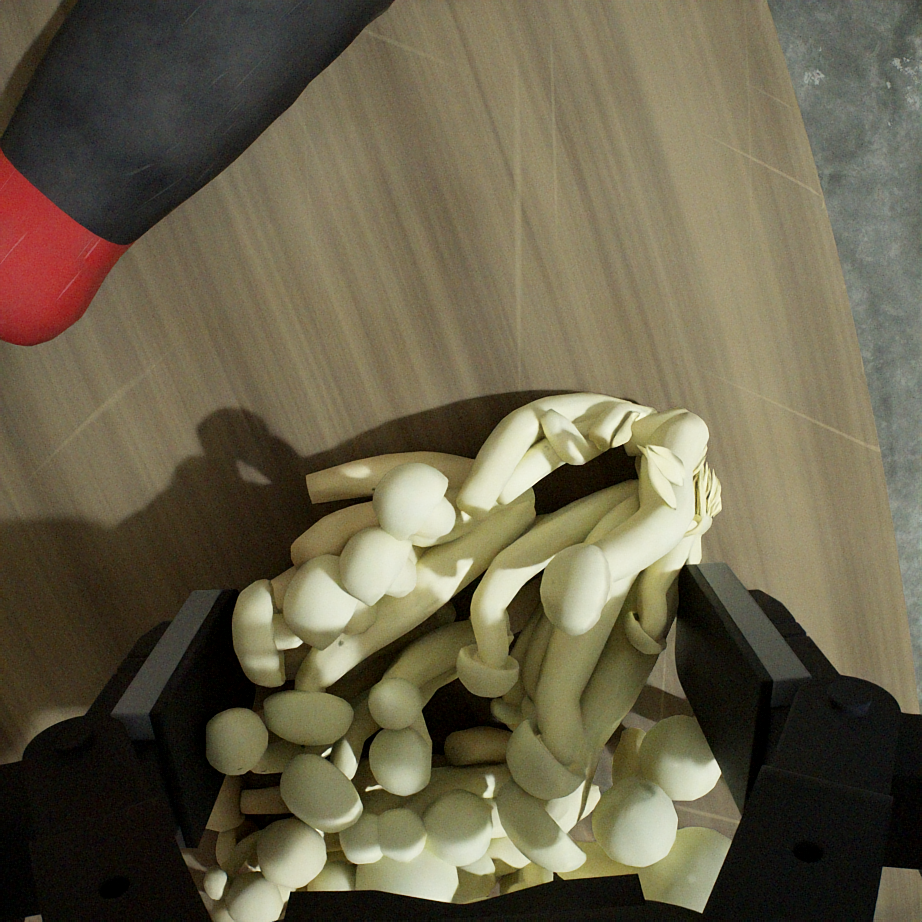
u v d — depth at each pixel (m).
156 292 0.127
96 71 0.091
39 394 0.130
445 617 0.138
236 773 0.100
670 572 0.120
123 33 0.089
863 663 0.153
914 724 0.085
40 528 0.136
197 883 0.160
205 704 0.105
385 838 0.105
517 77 0.120
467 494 0.109
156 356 0.129
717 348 0.134
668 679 0.151
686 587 0.122
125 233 0.107
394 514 0.092
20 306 0.104
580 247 0.128
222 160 0.105
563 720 0.104
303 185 0.123
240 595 0.105
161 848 0.060
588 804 0.143
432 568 0.111
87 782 0.075
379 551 0.094
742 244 0.129
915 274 1.007
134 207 0.103
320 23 0.095
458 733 0.134
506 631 0.108
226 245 0.125
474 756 0.133
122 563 0.139
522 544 0.114
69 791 0.074
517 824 0.105
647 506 0.112
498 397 0.134
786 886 0.054
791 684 0.090
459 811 0.108
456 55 0.119
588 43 0.119
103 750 0.081
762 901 0.052
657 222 0.128
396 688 0.105
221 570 0.140
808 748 0.076
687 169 0.125
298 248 0.126
